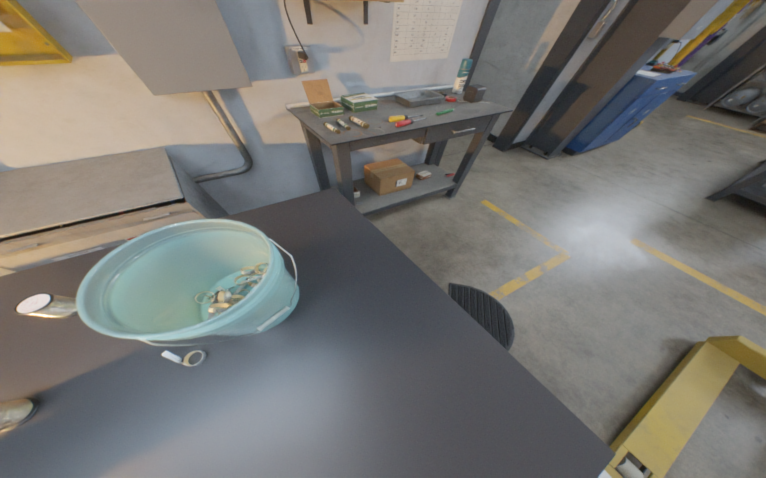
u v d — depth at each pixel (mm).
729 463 986
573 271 1620
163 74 819
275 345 569
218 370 527
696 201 2272
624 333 1342
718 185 2496
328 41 1050
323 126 1062
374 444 458
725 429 1064
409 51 1255
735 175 2663
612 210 2105
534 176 2416
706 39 2456
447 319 636
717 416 1096
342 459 442
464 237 1781
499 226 1884
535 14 1944
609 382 1168
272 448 447
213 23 772
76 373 509
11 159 900
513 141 2634
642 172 2593
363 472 432
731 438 1044
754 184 2190
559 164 2612
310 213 885
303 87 1163
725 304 1509
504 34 2189
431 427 480
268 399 497
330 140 977
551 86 2089
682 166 2739
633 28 1779
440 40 1282
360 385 523
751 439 1045
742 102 3930
